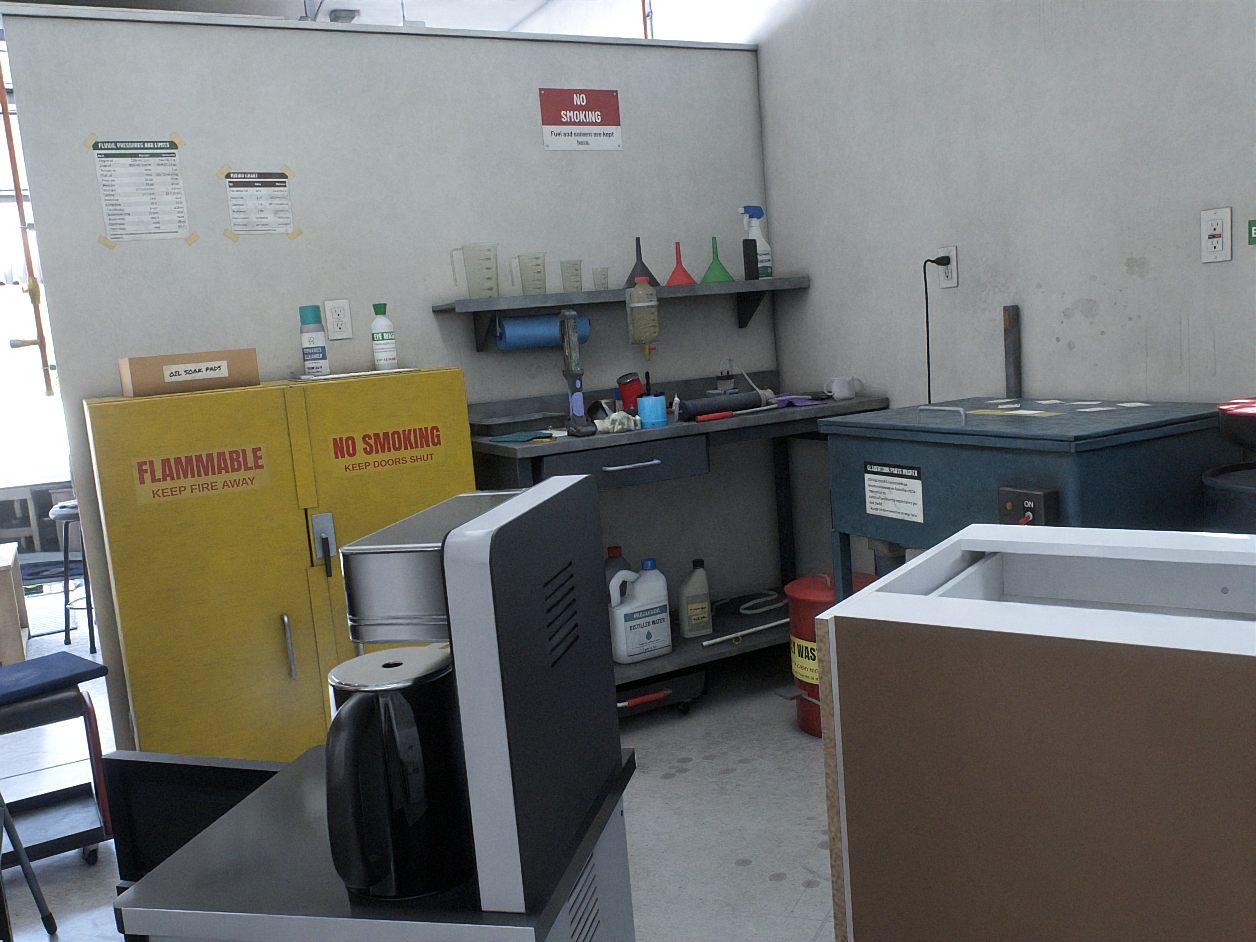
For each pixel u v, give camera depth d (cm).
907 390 333.6
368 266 321.5
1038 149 278.0
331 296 317.3
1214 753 95.4
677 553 379.6
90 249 287.2
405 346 328.7
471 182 334.0
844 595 281.6
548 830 91.7
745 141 378.6
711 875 234.8
